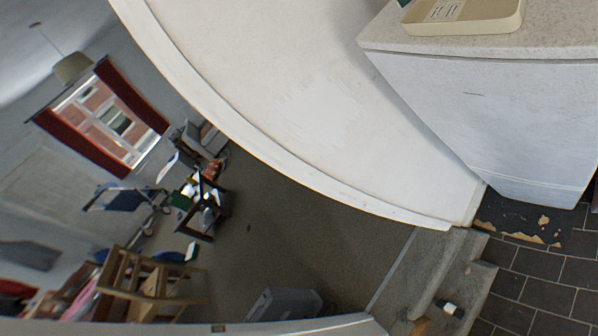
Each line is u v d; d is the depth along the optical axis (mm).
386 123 739
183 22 285
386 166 701
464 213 1118
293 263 761
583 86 271
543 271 695
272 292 389
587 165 429
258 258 752
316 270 730
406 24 394
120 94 1177
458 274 753
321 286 623
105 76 1024
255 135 368
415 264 765
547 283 613
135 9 187
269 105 428
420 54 408
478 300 577
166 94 1914
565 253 747
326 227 1061
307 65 536
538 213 1053
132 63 1481
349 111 623
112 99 1100
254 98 400
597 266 578
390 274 715
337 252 870
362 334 321
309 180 451
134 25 185
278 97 453
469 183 1198
